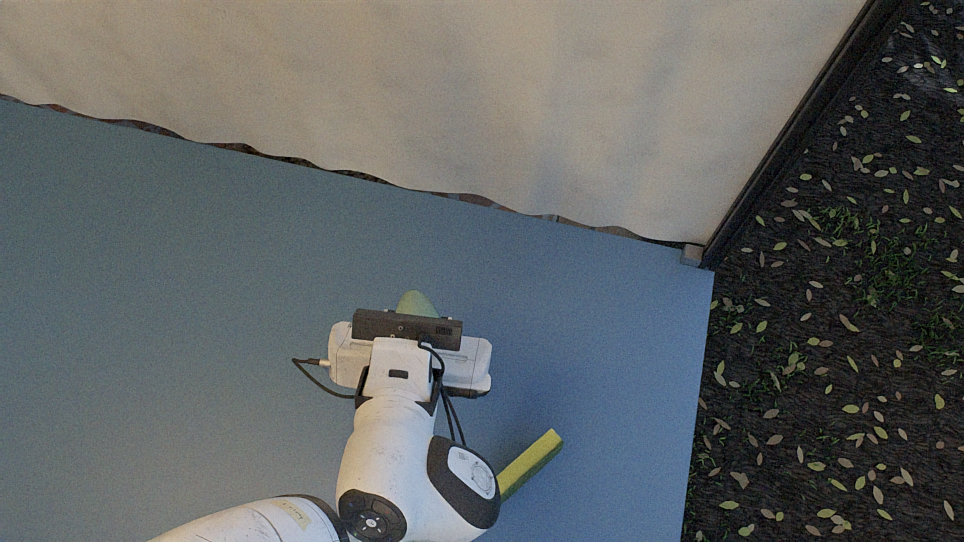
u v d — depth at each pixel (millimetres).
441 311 1183
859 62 735
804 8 737
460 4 858
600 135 1014
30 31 1126
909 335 1948
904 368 1910
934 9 2424
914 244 2040
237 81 1116
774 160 909
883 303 1986
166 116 1275
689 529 1742
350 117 1139
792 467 1804
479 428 1105
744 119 912
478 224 1249
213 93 1183
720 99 887
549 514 1054
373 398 762
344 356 832
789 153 900
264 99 1151
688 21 794
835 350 1930
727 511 1760
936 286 2008
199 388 1128
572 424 1108
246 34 1015
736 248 2053
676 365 1147
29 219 1248
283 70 1058
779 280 2013
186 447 1090
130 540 1036
